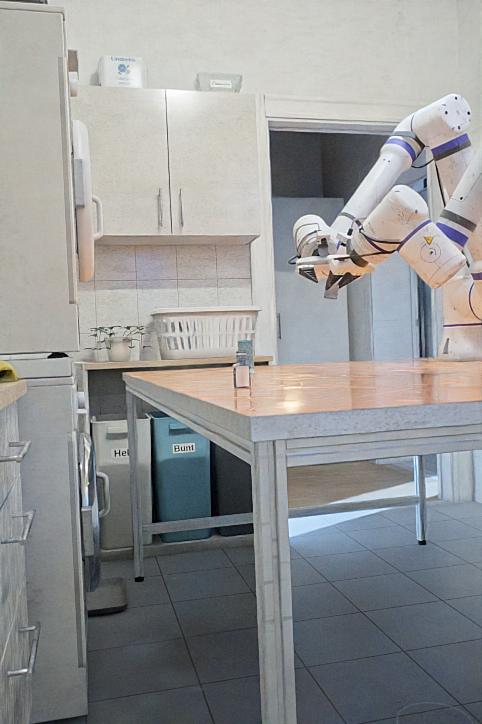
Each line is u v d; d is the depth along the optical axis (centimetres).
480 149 155.2
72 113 287.4
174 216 298.4
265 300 334.8
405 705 163.3
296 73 338.4
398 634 202.9
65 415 160.0
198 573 265.6
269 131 556.7
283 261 504.7
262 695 80.8
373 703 164.8
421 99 355.0
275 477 78.7
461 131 202.6
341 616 218.0
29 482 158.2
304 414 78.1
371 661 186.5
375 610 221.7
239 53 331.3
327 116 341.0
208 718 161.2
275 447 78.3
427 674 177.9
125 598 237.1
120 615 226.5
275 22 335.4
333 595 236.5
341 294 516.1
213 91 328.4
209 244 327.3
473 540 293.7
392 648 193.8
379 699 166.5
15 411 148.5
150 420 305.8
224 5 329.2
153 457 304.4
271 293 335.3
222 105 302.9
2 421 124.9
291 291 506.5
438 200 360.8
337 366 228.4
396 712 160.4
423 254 145.4
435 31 356.4
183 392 124.2
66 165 159.3
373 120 347.3
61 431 159.8
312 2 339.9
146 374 228.1
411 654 189.6
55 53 158.4
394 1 350.6
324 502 375.5
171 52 323.3
